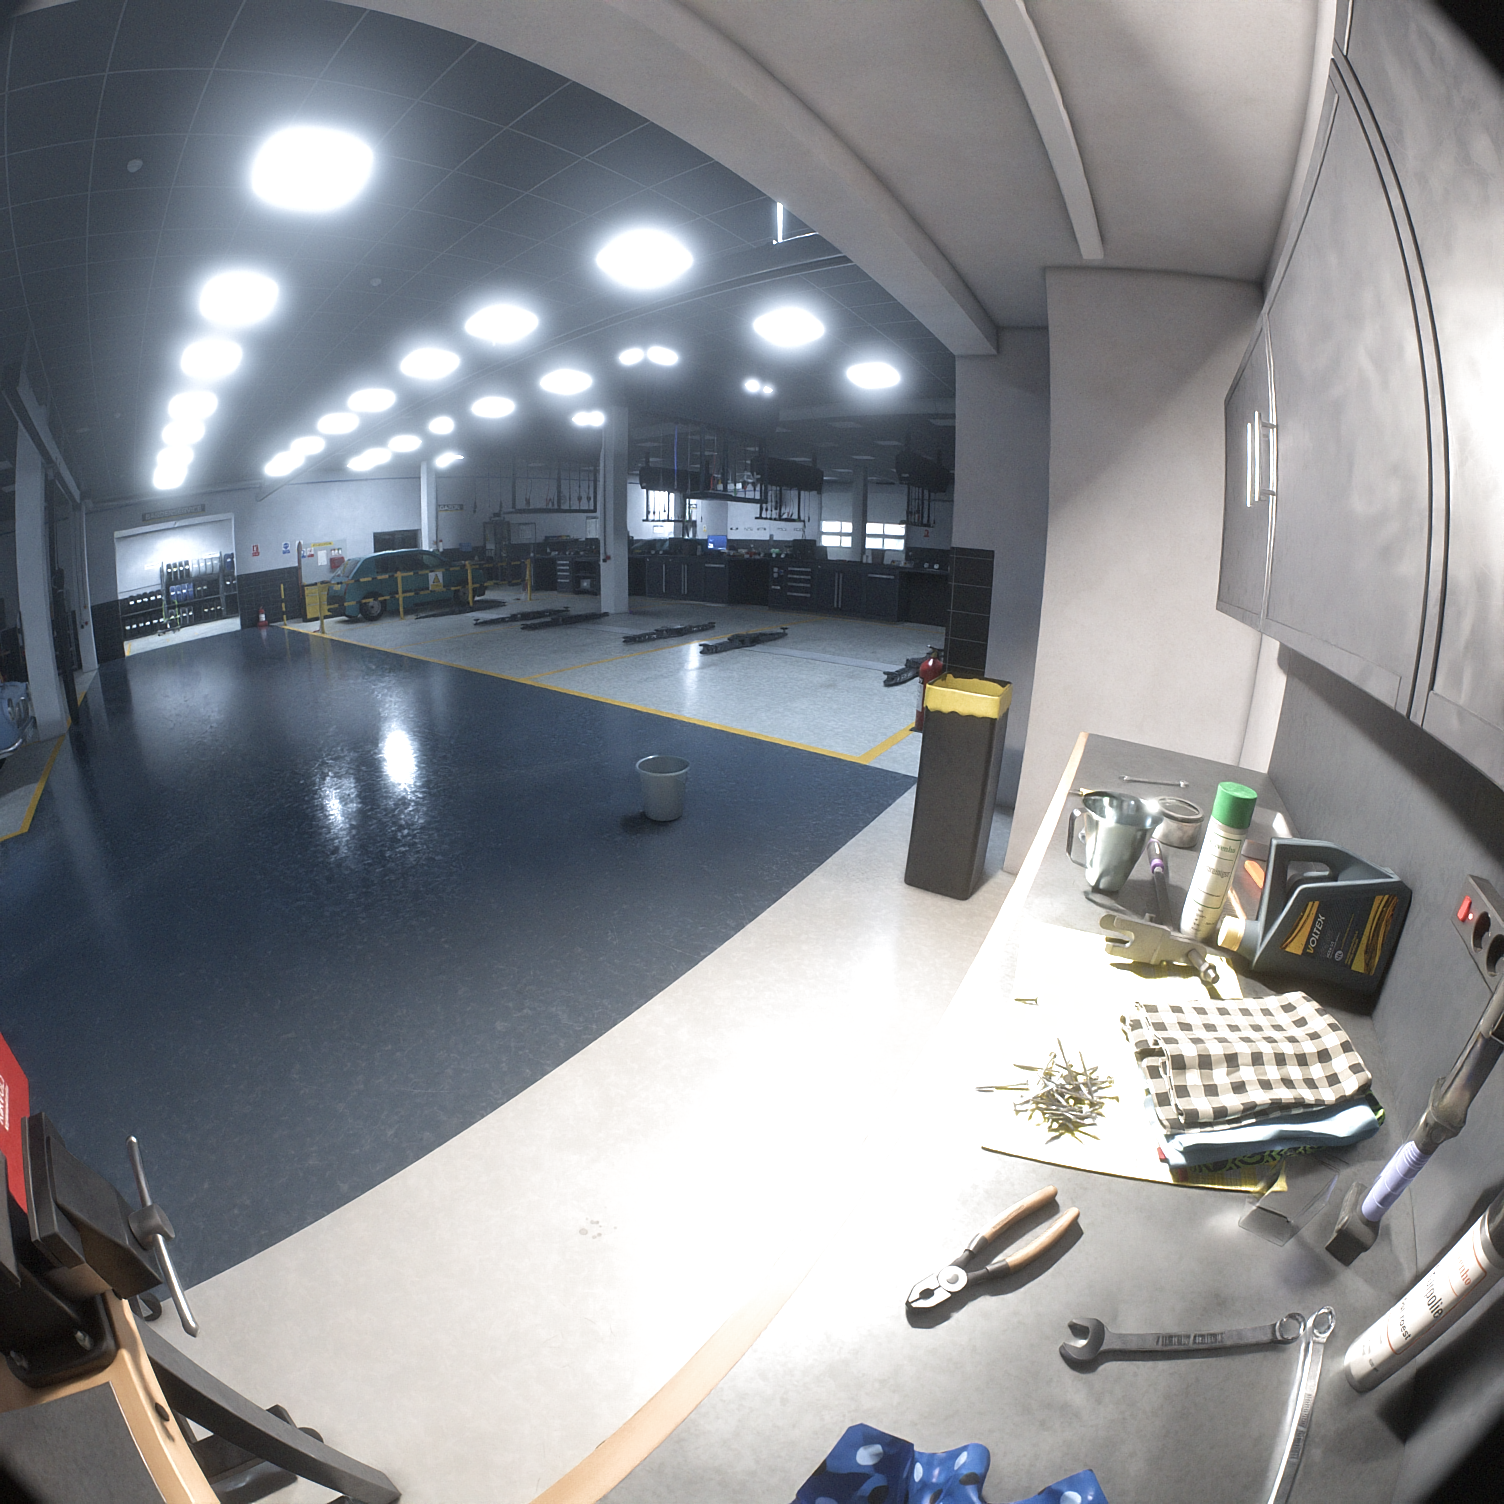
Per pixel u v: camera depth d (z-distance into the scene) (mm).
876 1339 321
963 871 2441
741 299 5386
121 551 13010
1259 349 766
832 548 25327
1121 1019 619
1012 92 884
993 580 3133
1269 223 967
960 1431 235
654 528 24525
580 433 9886
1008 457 2895
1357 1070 388
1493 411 123
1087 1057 579
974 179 1363
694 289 3662
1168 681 2068
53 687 4220
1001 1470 196
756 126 1065
